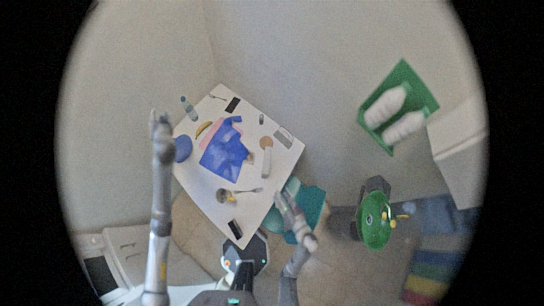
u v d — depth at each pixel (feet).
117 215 1.469
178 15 1.248
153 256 0.733
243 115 2.883
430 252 2.391
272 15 1.174
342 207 4.606
